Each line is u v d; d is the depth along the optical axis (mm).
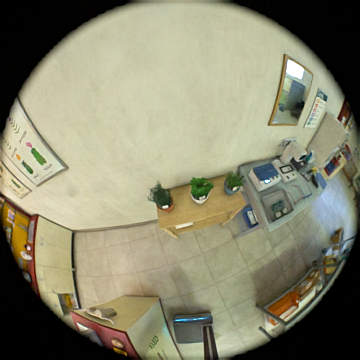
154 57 248
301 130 634
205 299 917
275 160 810
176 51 242
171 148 615
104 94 306
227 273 1076
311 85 268
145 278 1133
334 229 788
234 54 251
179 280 1103
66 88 209
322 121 515
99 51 162
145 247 1376
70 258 1127
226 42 209
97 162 557
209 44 222
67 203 790
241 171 852
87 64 182
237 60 272
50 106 218
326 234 848
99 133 431
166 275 1151
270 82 340
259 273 976
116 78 274
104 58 194
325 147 584
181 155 672
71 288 766
